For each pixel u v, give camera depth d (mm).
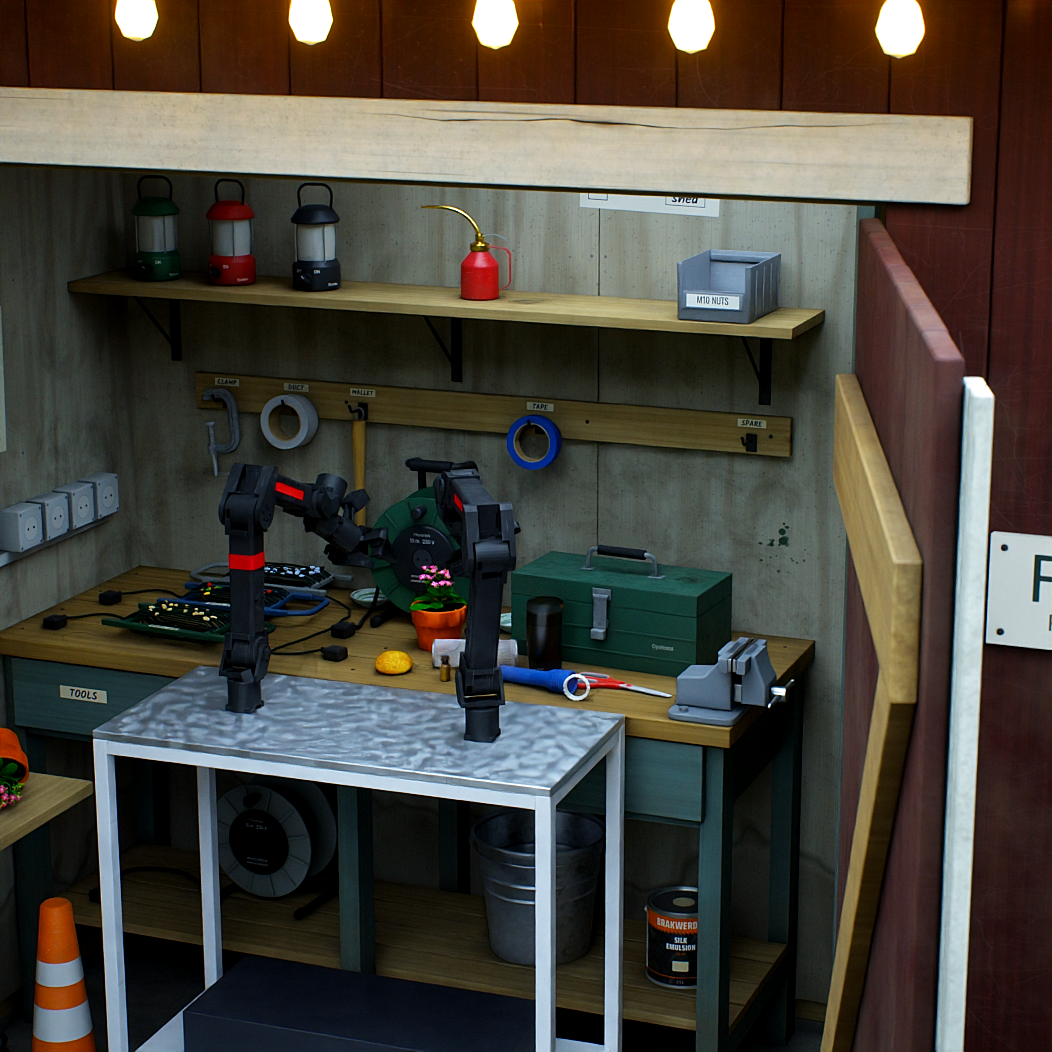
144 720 4342
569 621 4692
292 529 5250
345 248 5044
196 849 5544
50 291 4978
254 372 5194
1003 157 2417
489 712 4218
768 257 4674
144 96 2739
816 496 4790
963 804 1708
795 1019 5092
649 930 4766
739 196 2550
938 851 1754
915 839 1756
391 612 5005
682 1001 4691
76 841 5273
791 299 4714
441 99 2626
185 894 5201
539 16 2563
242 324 5177
